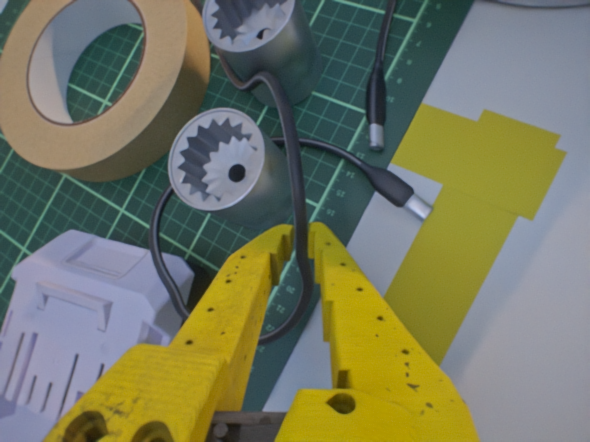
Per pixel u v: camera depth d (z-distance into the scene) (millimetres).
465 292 151
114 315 139
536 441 136
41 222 220
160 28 188
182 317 141
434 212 160
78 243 164
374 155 170
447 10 173
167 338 146
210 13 152
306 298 127
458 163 161
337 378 74
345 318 84
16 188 230
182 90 186
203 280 162
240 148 157
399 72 174
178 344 78
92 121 190
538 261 146
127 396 57
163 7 191
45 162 194
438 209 160
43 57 218
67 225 214
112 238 203
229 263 101
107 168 193
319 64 179
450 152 163
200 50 195
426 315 154
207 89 203
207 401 58
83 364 139
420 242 160
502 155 157
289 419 54
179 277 148
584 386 135
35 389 143
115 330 138
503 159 156
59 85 229
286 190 158
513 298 146
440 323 152
